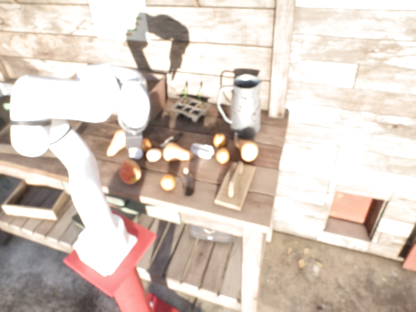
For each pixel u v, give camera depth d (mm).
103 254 846
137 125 742
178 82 1474
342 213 1843
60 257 1909
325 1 1102
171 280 1476
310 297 1614
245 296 1279
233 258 1528
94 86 652
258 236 1010
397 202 1504
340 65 1216
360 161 1441
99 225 833
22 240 2028
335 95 1295
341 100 1299
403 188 1446
